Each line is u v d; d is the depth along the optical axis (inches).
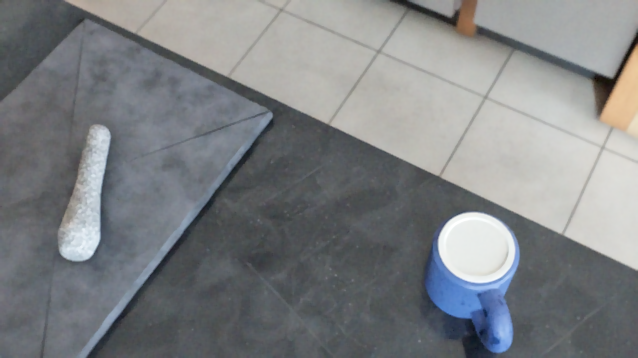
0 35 36.88
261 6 85.72
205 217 31.17
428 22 83.57
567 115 76.37
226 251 30.32
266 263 29.98
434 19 83.77
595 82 78.42
